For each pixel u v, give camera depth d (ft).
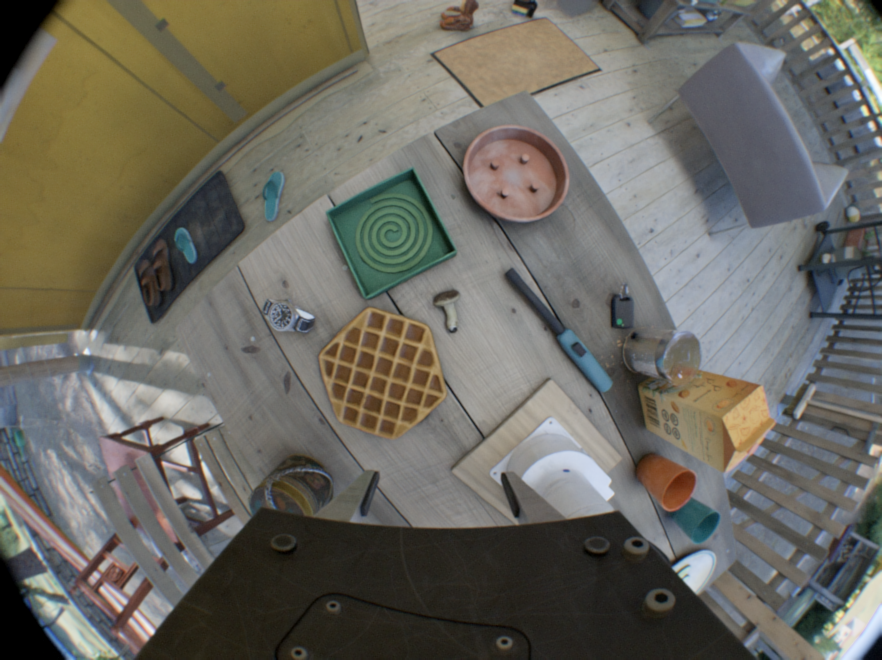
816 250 4.140
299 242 1.430
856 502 1.458
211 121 2.842
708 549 1.710
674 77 4.095
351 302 1.460
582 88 3.963
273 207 3.684
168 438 3.691
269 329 1.445
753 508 3.261
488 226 1.492
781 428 4.024
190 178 3.412
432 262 1.376
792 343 4.475
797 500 2.661
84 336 3.415
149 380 3.634
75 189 1.560
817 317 4.276
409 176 1.420
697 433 1.106
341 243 1.352
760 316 4.349
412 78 3.789
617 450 1.584
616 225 1.537
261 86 2.949
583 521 0.226
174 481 3.710
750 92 2.010
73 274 2.350
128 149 2.007
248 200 3.697
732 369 4.322
